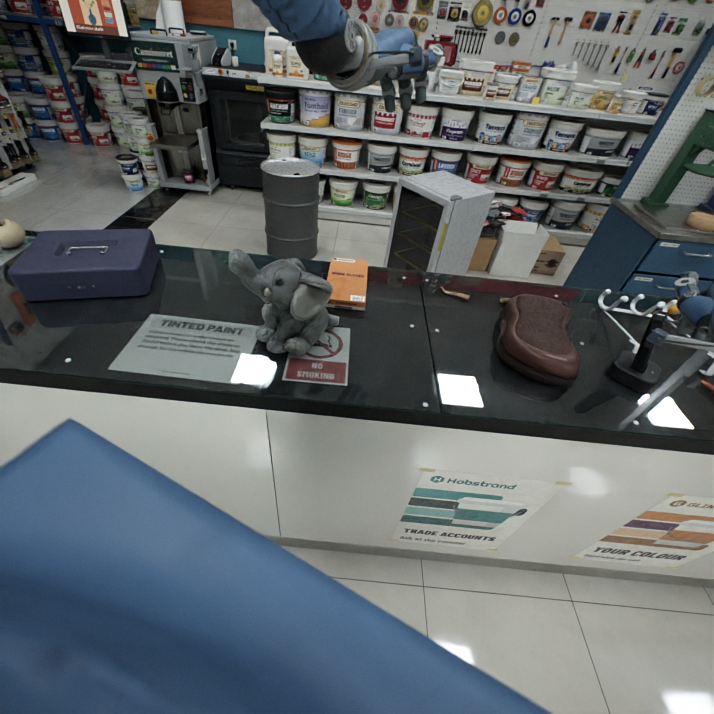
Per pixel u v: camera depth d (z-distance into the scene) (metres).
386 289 1.133
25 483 0.179
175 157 4.026
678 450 0.809
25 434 1.011
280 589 0.155
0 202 3.598
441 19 4.403
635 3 4.201
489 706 0.134
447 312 1.068
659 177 2.405
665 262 2.232
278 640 0.141
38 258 0.927
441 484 1.051
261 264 1.183
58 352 0.829
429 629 1.334
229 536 0.169
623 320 1.111
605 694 1.240
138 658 0.090
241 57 3.980
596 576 1.507
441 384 0.851
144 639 0.106
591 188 3.616
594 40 4.442
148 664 0.089
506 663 1.280
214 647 0.128
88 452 0.194
